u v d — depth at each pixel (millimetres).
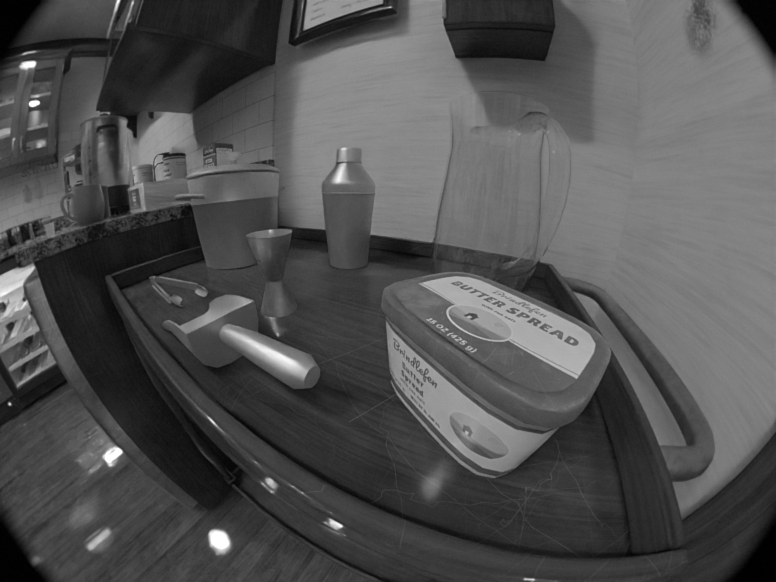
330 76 439
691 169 139
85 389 238
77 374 225
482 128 373
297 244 539
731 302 90
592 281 381
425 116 405
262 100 524
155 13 153
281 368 119
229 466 588
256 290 297
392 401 150
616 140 274
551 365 83
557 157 337
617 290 325
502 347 95
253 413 129
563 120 306
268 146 571
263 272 227
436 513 83
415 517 82
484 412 82
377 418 136
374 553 70
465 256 437
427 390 115
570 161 329
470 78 342
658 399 168
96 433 539
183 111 627
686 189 154
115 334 296
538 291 335
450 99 373
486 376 78
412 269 399
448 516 81
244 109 559
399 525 60
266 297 238
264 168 343
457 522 78
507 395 71
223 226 335
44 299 166
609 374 131
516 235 421
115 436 286
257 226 372
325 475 99
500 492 90
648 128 213
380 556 70
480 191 421
